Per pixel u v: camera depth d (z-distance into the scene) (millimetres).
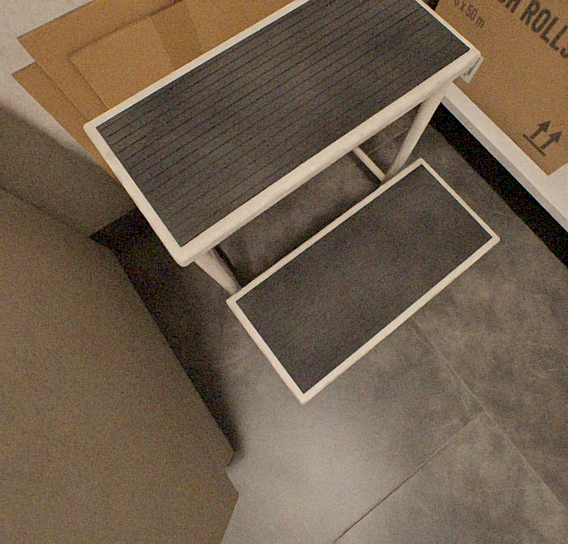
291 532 594
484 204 754
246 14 442
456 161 781
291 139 336
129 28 376
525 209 751
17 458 231
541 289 705
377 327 487
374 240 521
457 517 600
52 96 394
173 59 431
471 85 637
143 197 323
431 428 637
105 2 350
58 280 432
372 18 376
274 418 641
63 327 377
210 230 315
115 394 387
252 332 488
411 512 602
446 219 529
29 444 245
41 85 379
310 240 524
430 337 680
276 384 657
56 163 482
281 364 474
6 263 356
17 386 268
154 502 330
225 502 463
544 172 618
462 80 647
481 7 541
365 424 639
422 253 515
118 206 641
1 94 371
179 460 423
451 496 608
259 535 592
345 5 381
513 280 710
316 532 594
